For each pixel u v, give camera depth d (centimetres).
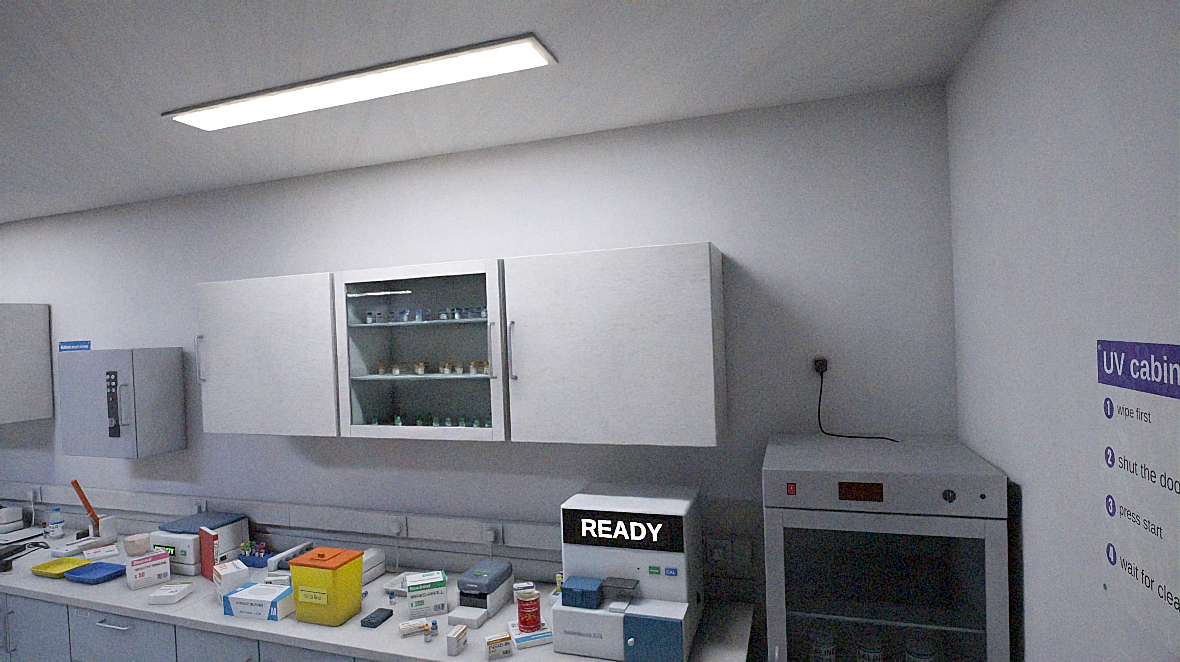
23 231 332.9
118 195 289.2
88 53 147.9
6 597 249.9
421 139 226.0
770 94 194.3
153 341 301.5
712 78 180.0
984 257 157.4
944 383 190.3
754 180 207.5
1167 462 80.7
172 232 295.6
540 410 198.9
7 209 306.9
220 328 242.9
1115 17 89.8
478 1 133.0
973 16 147.0
